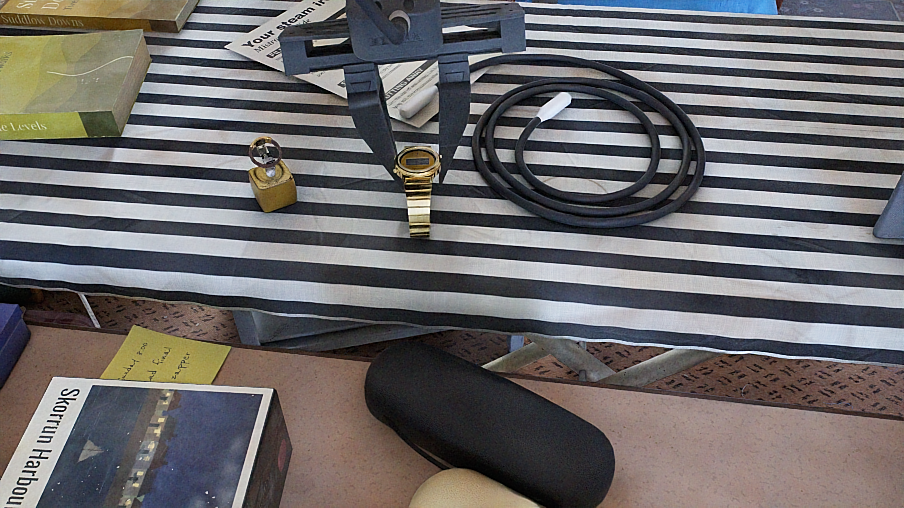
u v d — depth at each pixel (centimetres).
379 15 34.6
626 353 143.2
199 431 41.6
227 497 39.0
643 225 53.5
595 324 49.9
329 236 52.9
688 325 49.1
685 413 49.8
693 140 59.4
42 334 54.4
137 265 51.8
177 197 55.9
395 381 47.0
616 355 142.9
